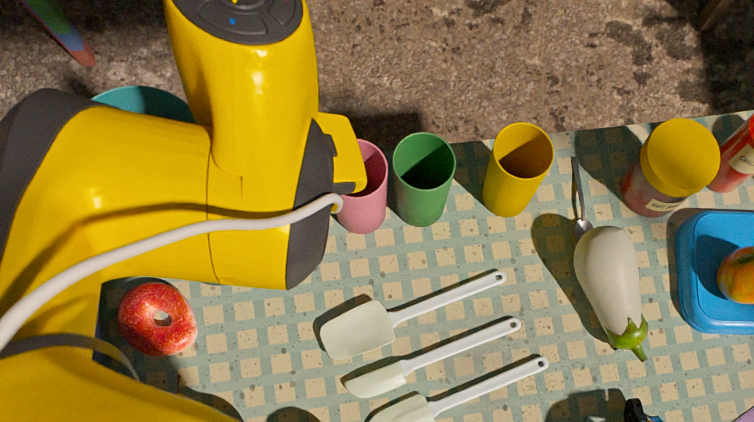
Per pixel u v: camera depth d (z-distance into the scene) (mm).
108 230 265
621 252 559
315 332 599
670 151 581
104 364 575
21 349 180
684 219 657
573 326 626
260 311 597
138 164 258
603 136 664
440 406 590
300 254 298
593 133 663
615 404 617
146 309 566
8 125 244
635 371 625
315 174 295
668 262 648
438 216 615
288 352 594
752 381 635
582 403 614
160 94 428
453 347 600
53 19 1240
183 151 265
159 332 562
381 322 590
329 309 604
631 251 565
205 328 590
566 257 637
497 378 601
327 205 303
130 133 260
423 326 611
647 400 621
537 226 640
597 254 563
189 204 267
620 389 620
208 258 287
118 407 168
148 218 265
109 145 255
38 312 203
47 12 1224
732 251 607
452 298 608
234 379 585
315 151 297
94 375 180
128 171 256
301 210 275
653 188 626
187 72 271
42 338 184
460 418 600
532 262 633
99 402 169
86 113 259
